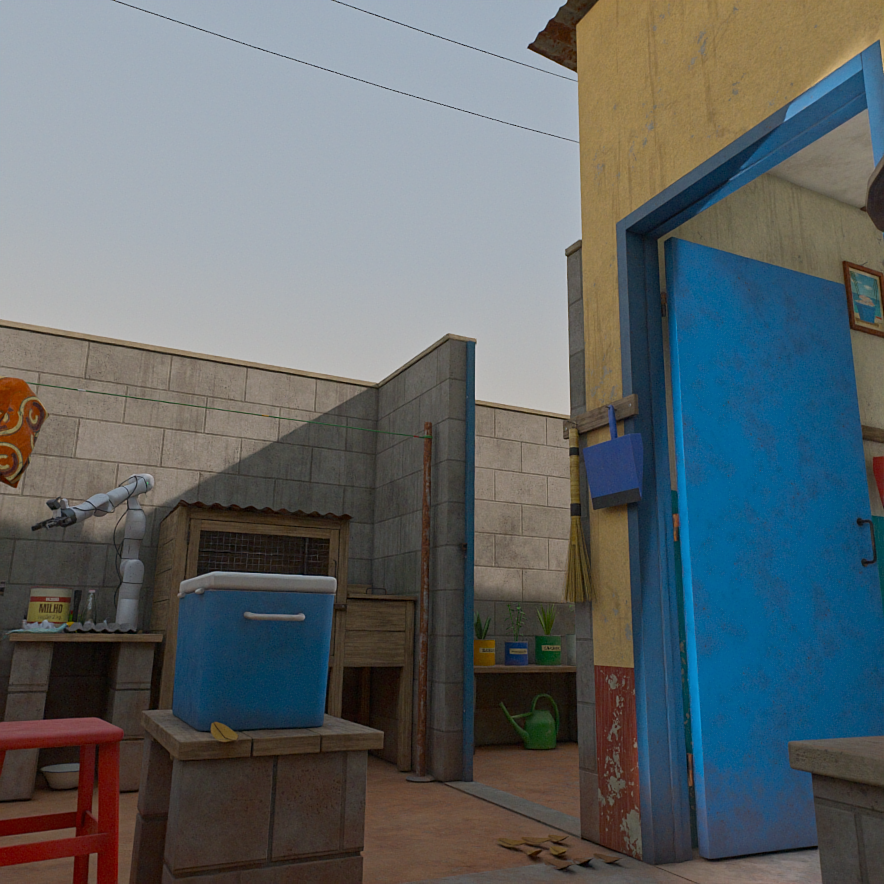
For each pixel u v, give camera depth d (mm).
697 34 2533
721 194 2520
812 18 2124
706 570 2522
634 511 2522
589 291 2894
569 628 5033
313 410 4531
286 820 1549
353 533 4489
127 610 3633
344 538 3800
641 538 2494
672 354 2695
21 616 3657
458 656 3594
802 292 3013
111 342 4081
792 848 2435
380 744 1653
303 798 1572
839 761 1094
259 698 1662
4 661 3591
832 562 2775
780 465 2766
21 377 3864
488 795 3184
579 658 2685
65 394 3939
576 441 2788
